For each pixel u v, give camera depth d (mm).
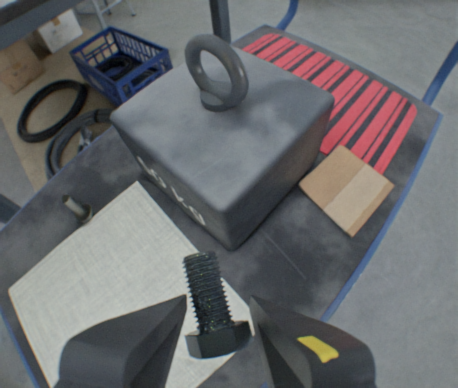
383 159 431
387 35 1651
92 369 55
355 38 1621
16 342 327
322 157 446
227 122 296
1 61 1218
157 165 298
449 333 750
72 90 1201
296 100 306
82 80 1233
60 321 338
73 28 1455
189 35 1729
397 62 1481
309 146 341
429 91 504
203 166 270
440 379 685
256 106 305
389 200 398
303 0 1950
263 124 291
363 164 421
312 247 374
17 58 1200
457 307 788
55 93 1212
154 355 96
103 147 494
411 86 1363
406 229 963
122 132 319
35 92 1251
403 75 1414
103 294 358
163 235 398
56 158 966
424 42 1613
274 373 91
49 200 445
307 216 397
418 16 1828
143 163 368
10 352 343
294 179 388
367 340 785
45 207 438
